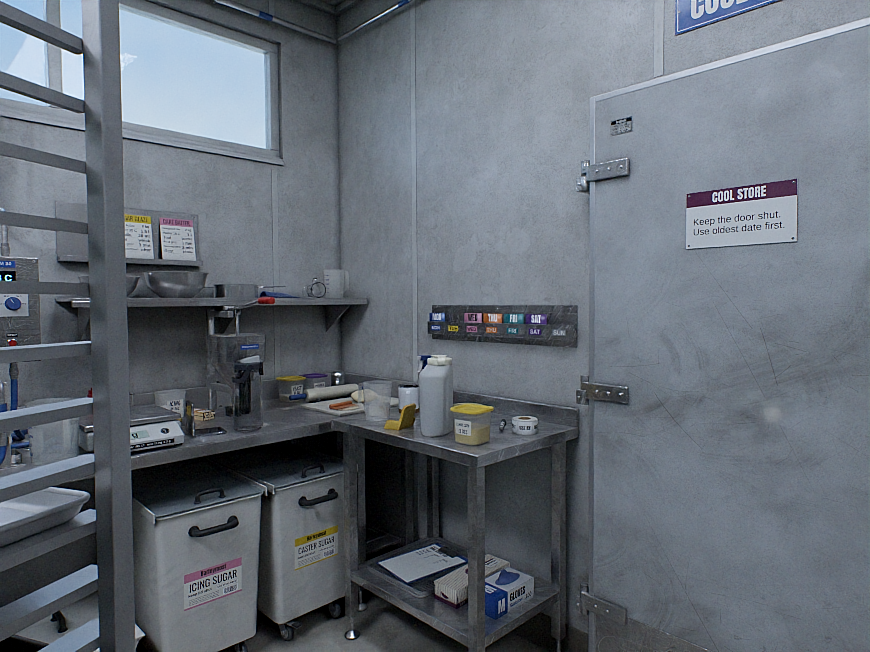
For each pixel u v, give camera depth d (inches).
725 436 68.26
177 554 79.19
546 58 88.85
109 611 23.82
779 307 63.79
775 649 65.10
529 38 91.00
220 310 110.37
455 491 105.64
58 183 91.89
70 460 24.08
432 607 82.14
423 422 81.19
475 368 101.24
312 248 124.41
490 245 97.96
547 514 91.25
